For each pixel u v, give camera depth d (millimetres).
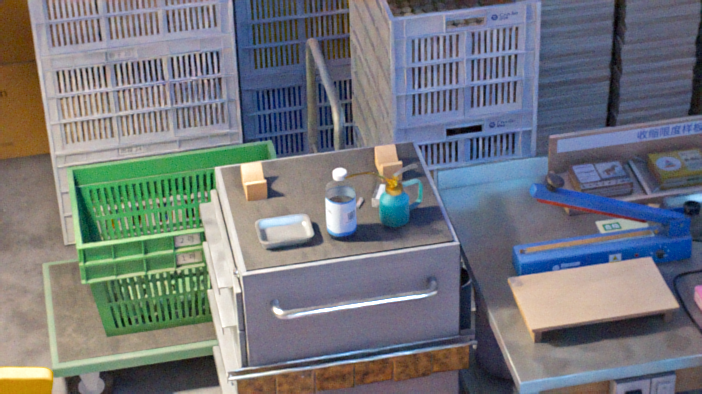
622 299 4225
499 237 4527
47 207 5936
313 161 4514
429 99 4950
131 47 5385
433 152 5114
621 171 4657
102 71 5422
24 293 5559
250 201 4379
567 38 5203
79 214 5053
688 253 4415
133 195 5214
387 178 4222
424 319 4329
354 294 4241
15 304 5515
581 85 5312
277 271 4157
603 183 4615
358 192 4396
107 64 5411
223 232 4383
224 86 5537
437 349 4350
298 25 5814
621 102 5372
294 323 4256
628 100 5371
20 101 6061
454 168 4681
